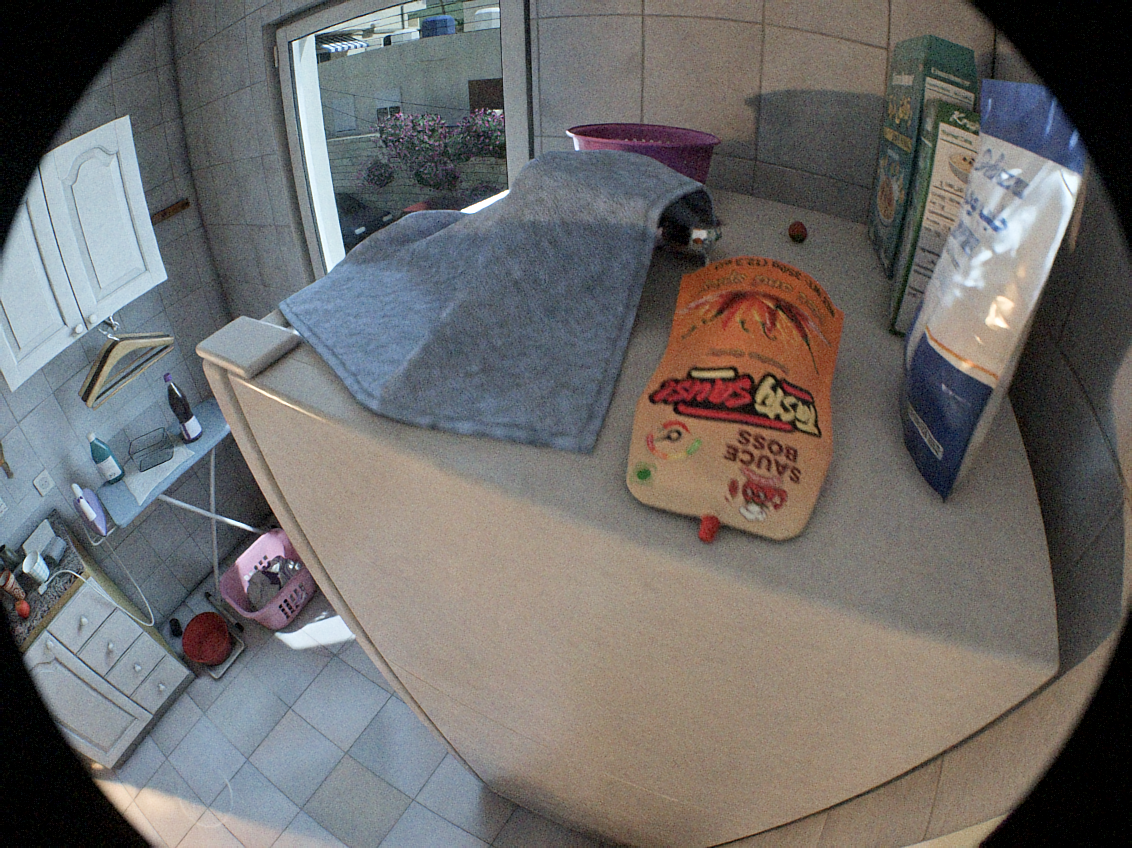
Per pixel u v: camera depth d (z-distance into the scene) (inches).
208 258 67.97
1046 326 13.15
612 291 14.69
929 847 8.33
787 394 10.45
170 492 72.60
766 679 10.12
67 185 33.44
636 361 13.81
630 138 26.77
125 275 46.30
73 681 41.29
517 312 14.68
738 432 10.01
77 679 42.23
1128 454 7.06
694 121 29.60
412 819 53.85
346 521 15.75
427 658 21.68
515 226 14.26
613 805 27.69
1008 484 9.80
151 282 50.24
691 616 9.87
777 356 10.80
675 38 26.24
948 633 7.14
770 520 9.16
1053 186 5.15
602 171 14.06
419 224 20.53
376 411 12.13
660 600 10.01
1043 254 5.82
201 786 51.12
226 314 75.17
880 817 12.58
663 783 19.05
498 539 11.48
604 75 30.05
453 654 19.10
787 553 8.93
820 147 26.67
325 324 15.72
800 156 27.72
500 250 14.43
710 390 10.68
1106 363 8.66
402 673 27.31
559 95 32.39
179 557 76.34
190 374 71.73
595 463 10.90
